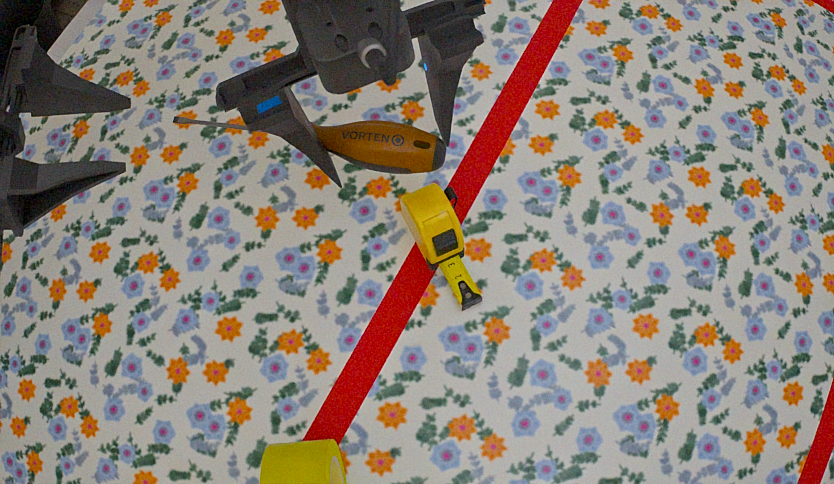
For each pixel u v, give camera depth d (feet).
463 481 1.417
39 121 1.825
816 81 1.758
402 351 1.530
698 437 1.418
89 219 1.690
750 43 1.811
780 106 1.727
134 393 1.514
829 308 1.505
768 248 1.575
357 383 1.507
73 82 1.225
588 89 1.761
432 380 1.503
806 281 1.536
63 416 1.495
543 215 1.635
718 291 1.542
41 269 1.644
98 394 1.515
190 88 1.824
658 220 1.616
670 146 1.690
